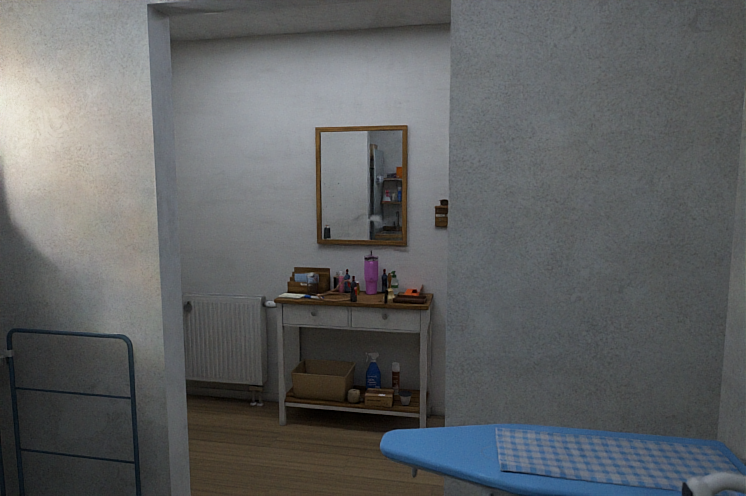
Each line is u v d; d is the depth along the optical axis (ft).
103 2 5.371
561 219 4.710
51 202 5.771
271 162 11.227
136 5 5.301
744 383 4.209
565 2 4.500
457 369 5.062
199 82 11.349
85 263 5.773
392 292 10.284
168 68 5.672
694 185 4.460
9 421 6.239
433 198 10.616
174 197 5.836
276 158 11.193
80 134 5.601
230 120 11.305
